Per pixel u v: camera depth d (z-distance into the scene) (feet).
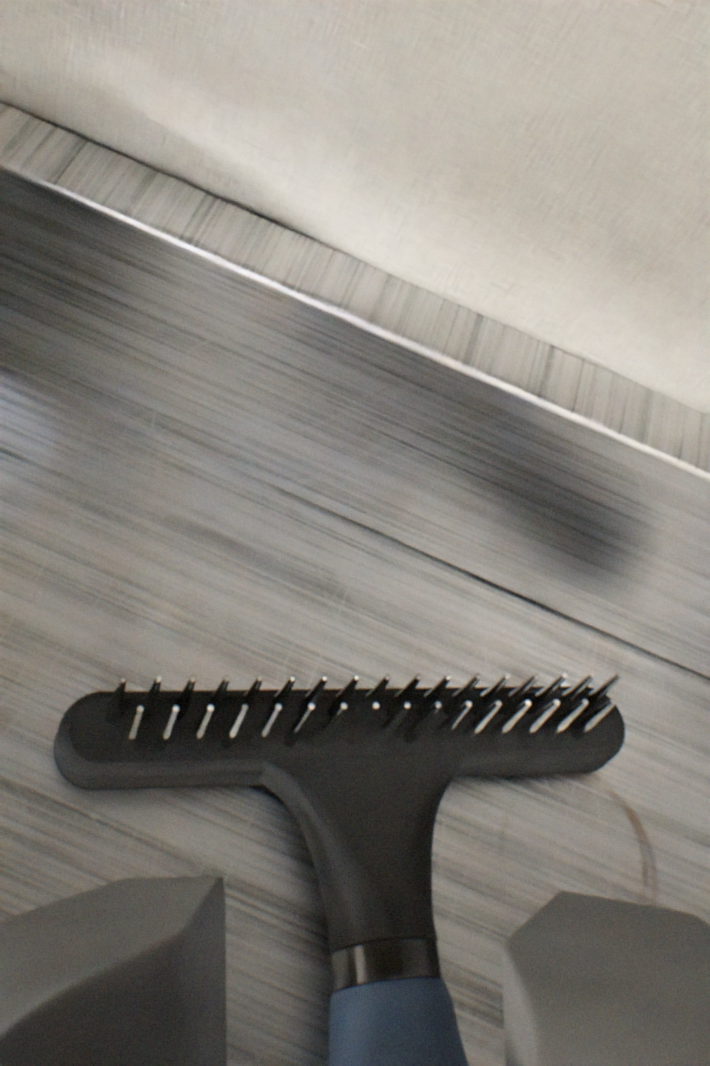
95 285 0.814
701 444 0.767
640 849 0.842
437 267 0.775
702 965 0.313
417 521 0.910
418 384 0.779
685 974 0.304
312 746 0.780
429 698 0.796
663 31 0.592
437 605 0.920
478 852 0.807
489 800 0.833
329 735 0.766
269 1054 0.696
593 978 0.295
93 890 0.386
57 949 0.316
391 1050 0.649
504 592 0.946
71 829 0.742
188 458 0.940
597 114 0.642
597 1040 0.255
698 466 0.755
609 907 0.369
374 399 0.808
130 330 0.842
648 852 0.842
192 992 0.343
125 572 0.863
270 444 0.896
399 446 0.841
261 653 0.853
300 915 0.749
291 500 0.943
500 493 0.844
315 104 0.703
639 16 0.590
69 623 0.827
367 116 0.697
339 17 0.650
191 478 0.929
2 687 0.786
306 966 0.732
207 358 0.836
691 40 0.590
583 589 0.905
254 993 0.714
